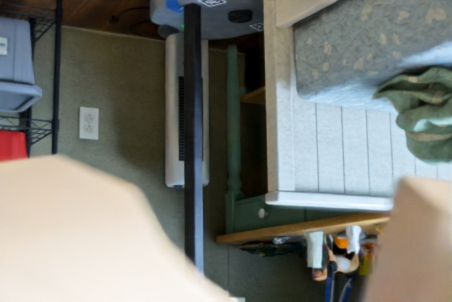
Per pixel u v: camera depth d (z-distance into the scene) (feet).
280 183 6.023
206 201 10.076
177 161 9.197
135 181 9.664
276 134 6.087
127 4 8.908
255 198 9.524
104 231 0.306
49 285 0.258
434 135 5.586
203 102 9.400
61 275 0.266
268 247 9.633
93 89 9.600
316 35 5.940
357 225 7.951
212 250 10.003
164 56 10.131
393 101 5.724
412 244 0.439
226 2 7.442
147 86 9.949
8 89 8.035
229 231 9.922
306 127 6.279
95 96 9.597
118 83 9.769
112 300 0.254
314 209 8.457
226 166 10.296
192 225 7.080
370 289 0.508
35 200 0.342
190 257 7.043
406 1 5.083
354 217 7.678
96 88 9.620
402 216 0.465
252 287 10.186
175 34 9.477
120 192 0.358
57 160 0.413
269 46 6.268
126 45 9.904
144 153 9.781
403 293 0.441
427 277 0.413
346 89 5.813
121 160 9.622
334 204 6.226
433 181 0.467
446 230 0.400
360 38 5.475
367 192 6.462
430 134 5.593
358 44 5.490
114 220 0.319
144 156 9.774
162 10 7.624
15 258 0.276
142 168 9.736
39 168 0.396
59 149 9.275
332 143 6.374
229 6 7.542
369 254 9.782
